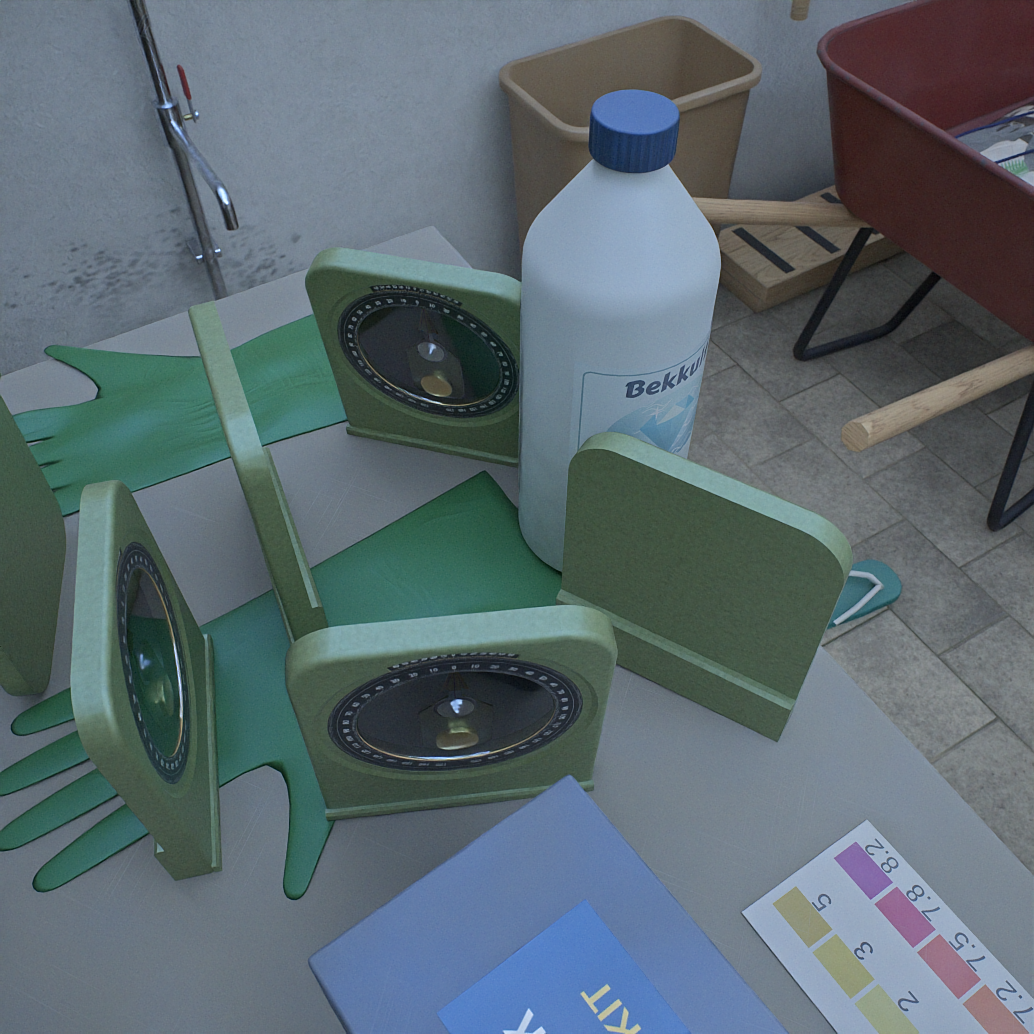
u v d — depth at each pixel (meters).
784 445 1.894
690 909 0.451
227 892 0.458
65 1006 0.429
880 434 1.216
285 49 1.504
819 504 1.803
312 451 0.629
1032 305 1.438
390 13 1.550
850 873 0.459
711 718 0.510
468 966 0.339
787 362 2.036
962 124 1.849
